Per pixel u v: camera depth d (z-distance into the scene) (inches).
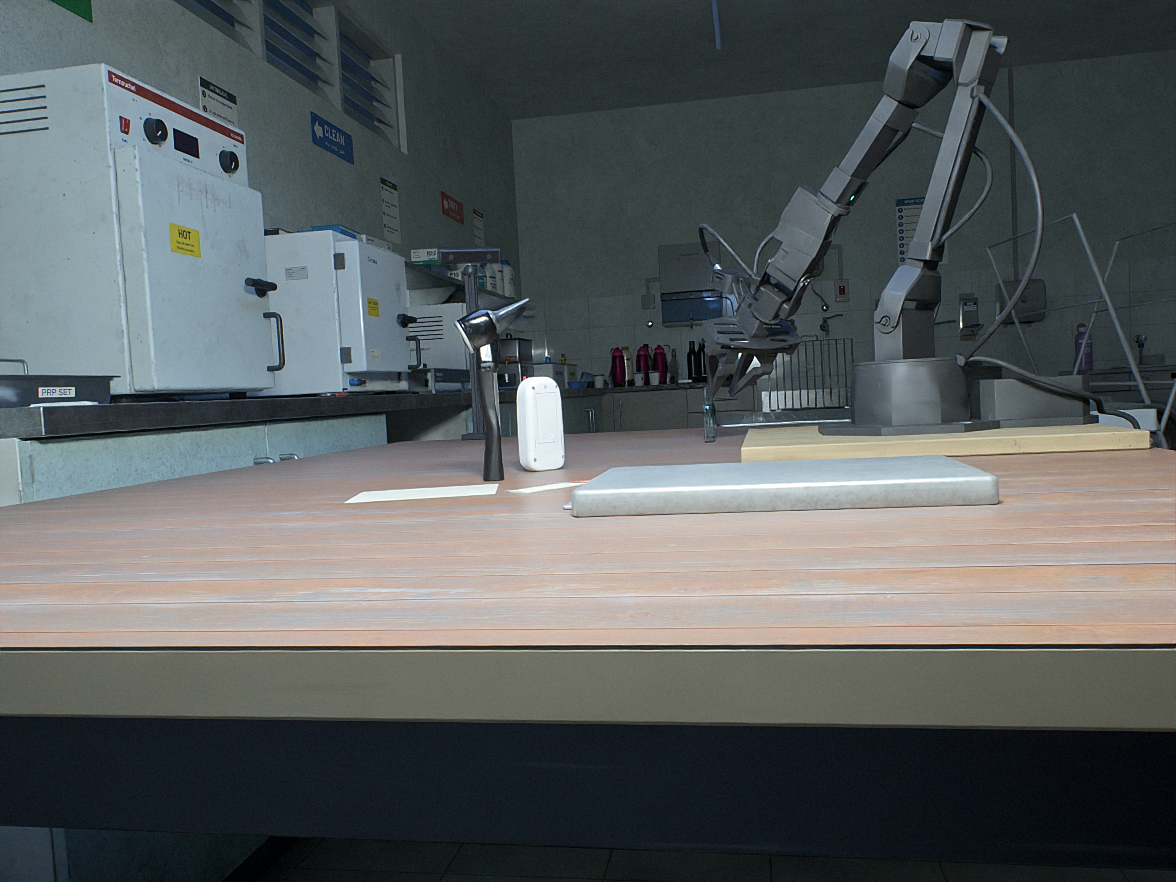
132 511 32.16
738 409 214.63
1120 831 11.39
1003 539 17.93
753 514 23.19
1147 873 63.29
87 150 61.31
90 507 34.43
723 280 50.20
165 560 20.95
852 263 230.63
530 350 183.19
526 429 39.24
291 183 123.77
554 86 217.77
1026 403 40.82
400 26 166.17
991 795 11.64
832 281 231.50
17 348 63.15
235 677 13.02
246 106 113.39
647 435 65.12
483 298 184.55
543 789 12.71
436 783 13.00
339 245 90.50
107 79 61.11
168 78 98.19
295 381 91.94
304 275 91.04
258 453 66.52
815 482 23.32
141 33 94.09
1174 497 22.20
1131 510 20.60
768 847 12.20
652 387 216.09
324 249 90.54
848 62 212.21
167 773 13.77
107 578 19.01
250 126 114.11
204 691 13.12
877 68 217.43
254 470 50.42
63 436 70.14
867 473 24.62
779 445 37.43
